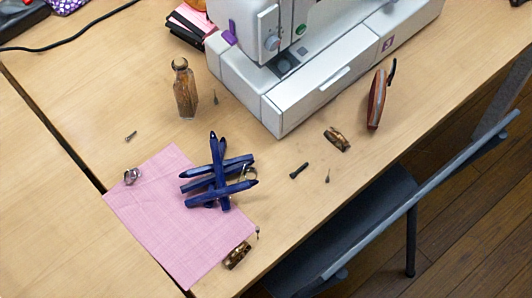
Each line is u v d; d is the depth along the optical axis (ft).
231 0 2.710
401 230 5.691
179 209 3.176
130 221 3.147
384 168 3.298
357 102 3.457
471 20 3.707
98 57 3.587
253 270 3.039
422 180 5.910
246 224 3.141
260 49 2.839
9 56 3.589
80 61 3.575
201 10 3.541
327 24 3.333
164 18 3.710
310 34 3.304
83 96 3.472
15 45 3.623
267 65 3.226
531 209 5.783
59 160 3.298
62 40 3.615
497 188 5.875
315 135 3.366
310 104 3.274
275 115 3.137
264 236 3.115
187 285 3.004
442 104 3.452
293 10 2.799
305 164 3.269
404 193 4.215
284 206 3.186
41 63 3.568
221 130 3.379
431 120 3.408
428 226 5.708
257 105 3.251
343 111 3.432
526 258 5.577
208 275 3.028
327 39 3.290
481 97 6.314
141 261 3.058
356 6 3.387
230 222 3.145
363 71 3.473
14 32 3.611
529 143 6.085
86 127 3.386
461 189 5.870
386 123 3.399
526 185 5.889
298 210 3.176
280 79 3.191
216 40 3.286
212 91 3.487
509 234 5.676
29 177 3.255
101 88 3.495
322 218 3.158
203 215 3.162
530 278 5.497
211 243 3.097
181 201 3.195
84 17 3.713
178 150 3.323
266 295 5.428
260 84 3.167
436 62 3.575
